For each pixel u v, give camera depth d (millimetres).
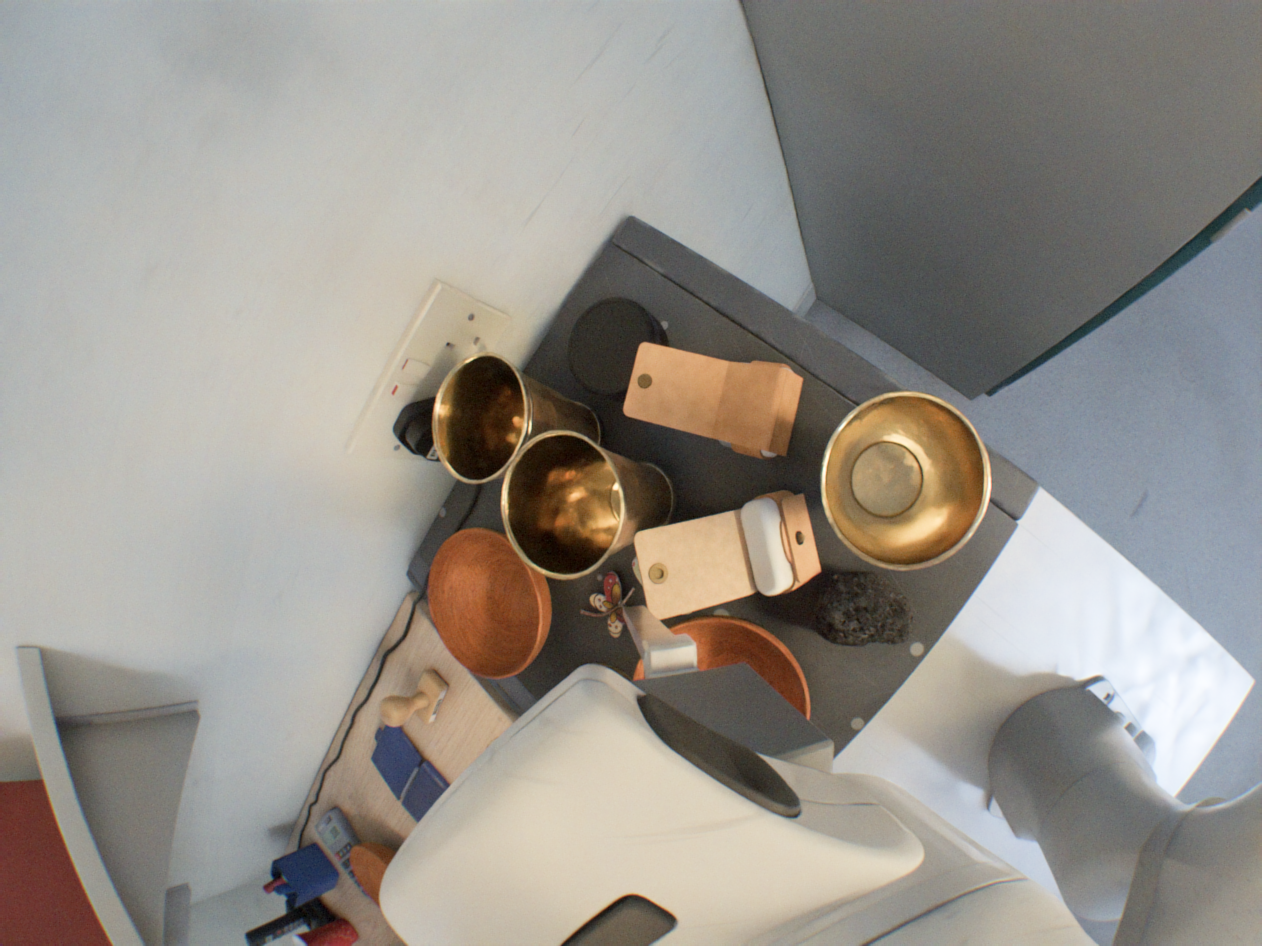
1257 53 109
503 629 385
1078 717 315
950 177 426
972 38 265
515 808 54
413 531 445
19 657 99
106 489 167
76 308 126
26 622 113
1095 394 885
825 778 79
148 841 130
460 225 315
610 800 55
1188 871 90
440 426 315
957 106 336
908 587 308
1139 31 164
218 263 190
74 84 83
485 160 301
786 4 356
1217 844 87
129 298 152
